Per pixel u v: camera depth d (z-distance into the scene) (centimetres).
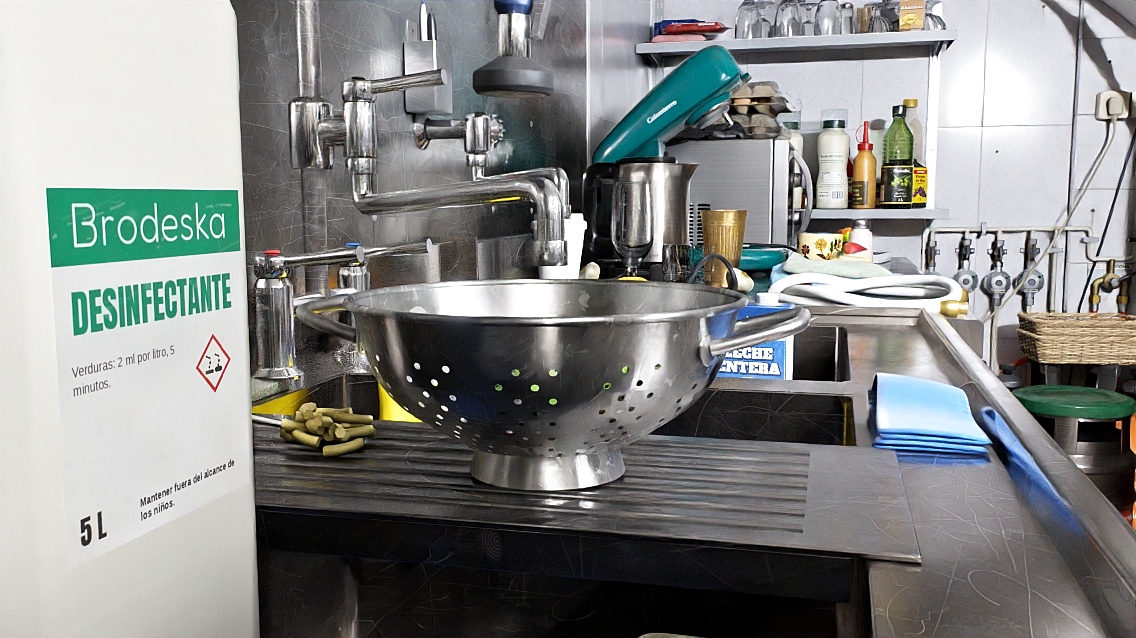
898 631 38.3
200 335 32.1
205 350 32.4
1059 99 282.3
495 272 154.3
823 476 57.9
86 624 27.7
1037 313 274.8
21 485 25.8
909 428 66.6
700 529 48.7
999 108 286.3
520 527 49.8
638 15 289.3
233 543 34.3
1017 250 289.2
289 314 90.2
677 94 207.0
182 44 31.0
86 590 27.6
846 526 49.1
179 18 30.9
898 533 48.1
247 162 98.8
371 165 94.7
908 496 55.4
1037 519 51.5
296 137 94.7
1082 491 49.4
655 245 190.8
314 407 64.8
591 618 91.7
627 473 58.3
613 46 258.4
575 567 49.4
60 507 26.7
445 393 49.7
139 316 29.3
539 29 80.3
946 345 99.6
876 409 72.0
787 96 300.1
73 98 26.7
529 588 92.8
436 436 67.8
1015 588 42.5
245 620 35.2
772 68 300.3
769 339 51.1
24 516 25.9
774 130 255.4
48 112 25.9
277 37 103.5
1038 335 259.8
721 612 88.6
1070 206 282.1
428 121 137.9
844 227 300.2
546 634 92.9
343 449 62.4
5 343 25.3
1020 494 55.8
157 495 30.3
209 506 32.9
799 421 85.1
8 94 24.9
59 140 26.3
